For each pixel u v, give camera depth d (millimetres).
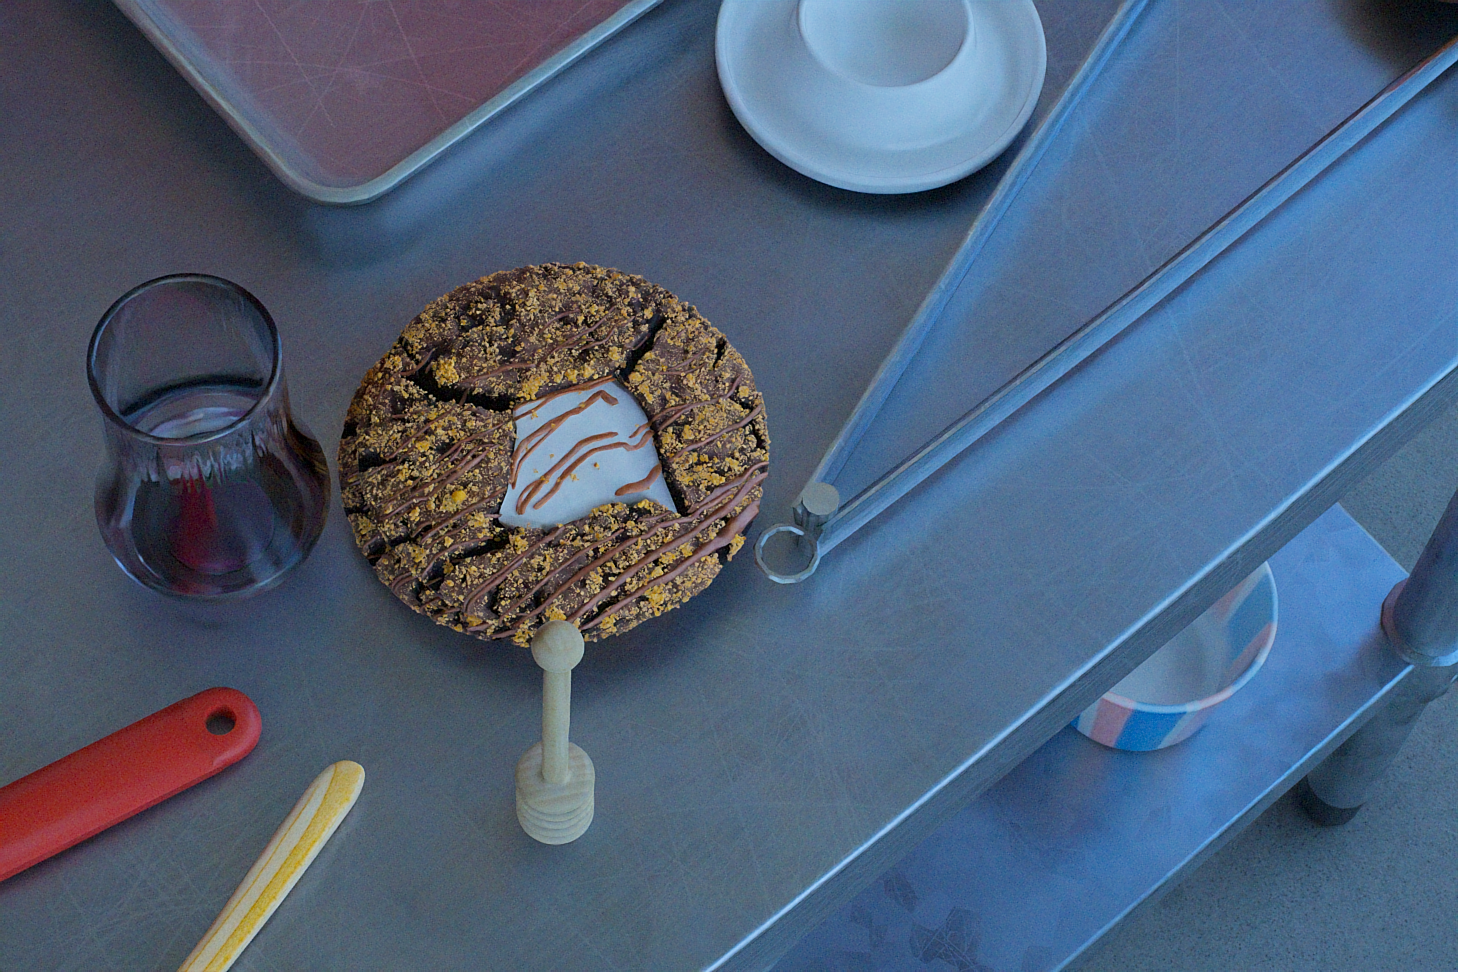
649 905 837
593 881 839
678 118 947
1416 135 957
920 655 873
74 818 830
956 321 920
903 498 894
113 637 864
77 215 923
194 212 925
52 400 896
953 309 922
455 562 849
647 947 832
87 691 857
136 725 845
